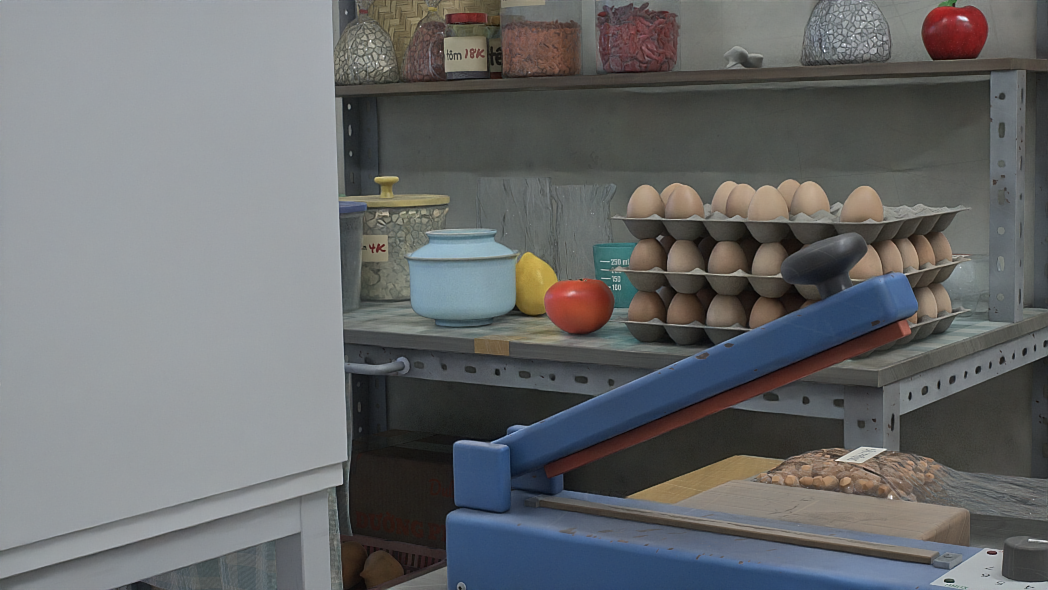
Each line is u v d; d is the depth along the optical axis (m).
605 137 2.353
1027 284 2.007
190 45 1.264
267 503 1.363
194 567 2.042
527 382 1.779
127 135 1.219
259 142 1.328
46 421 1.172
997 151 1.815
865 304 0.728
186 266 1.272
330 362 1.408
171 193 1.256
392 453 2.415
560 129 2.398
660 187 2.307
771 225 1.616
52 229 1.168
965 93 2.029
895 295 0.727
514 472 0.858
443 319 1.891
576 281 1.788
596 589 0.803
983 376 1.756
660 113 2.294
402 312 2.061
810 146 2.162
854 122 2.121
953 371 1.682
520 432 0.853
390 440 2.516
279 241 1.352
